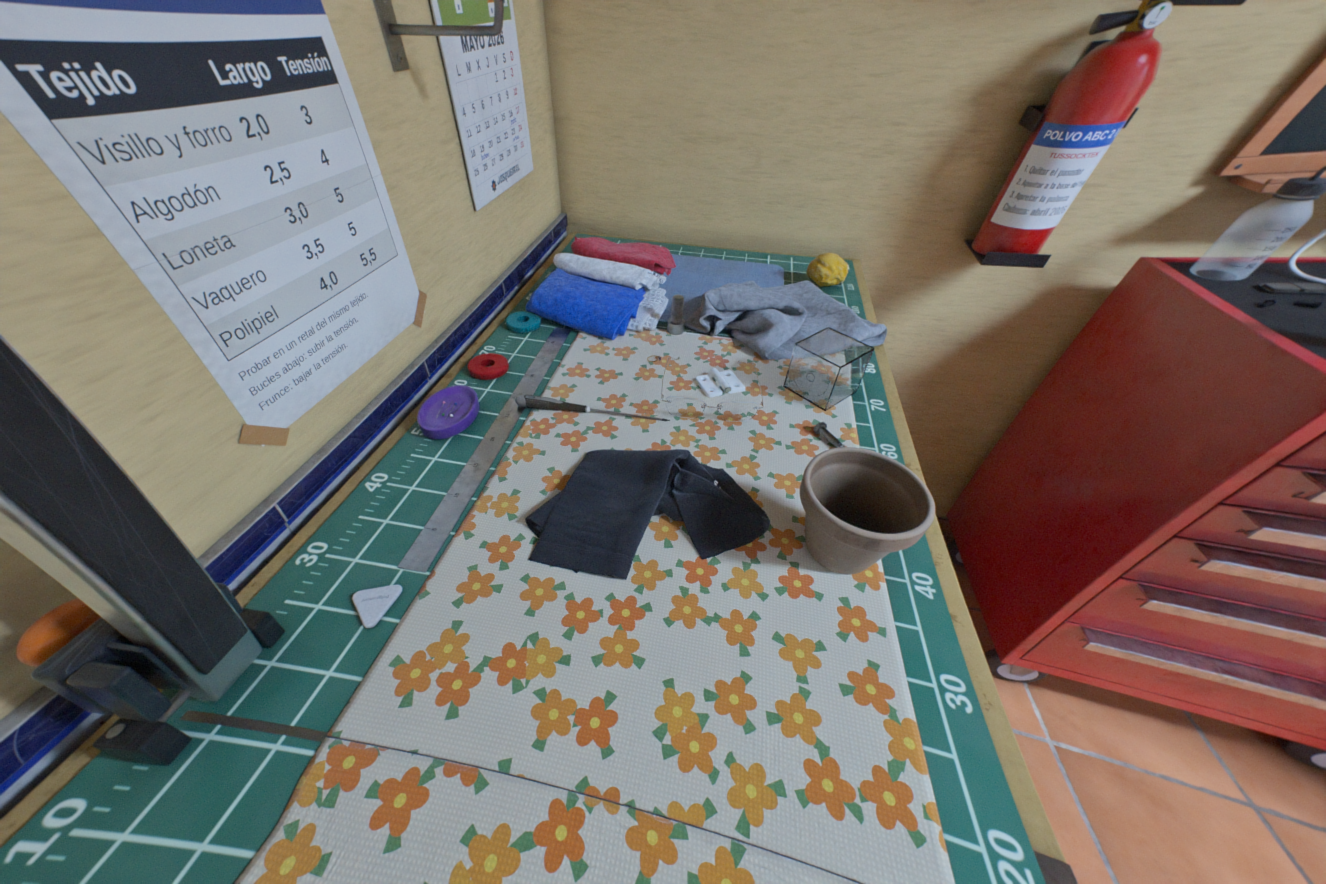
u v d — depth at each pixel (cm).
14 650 39.3
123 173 39.9
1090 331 111.1
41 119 36.3
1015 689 132.1
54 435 25.9
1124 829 114.3
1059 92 89.3
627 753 39.4
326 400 59.5
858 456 51.8
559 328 88.1
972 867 36.2
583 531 53.7
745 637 46.5
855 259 114.8
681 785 38.1
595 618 47.4
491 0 82.0
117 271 40.1
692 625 47.2
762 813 37.2
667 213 119.0
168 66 42.0
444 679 43.2
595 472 59.8
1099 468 102.2
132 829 37.3
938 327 123.7
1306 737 114.6
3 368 23.8
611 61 103.5
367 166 60.9
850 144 104.0
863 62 96.3
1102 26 84.4
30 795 39.3
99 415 40.4
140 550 31.2
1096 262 110.0
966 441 142.6
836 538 45.6
